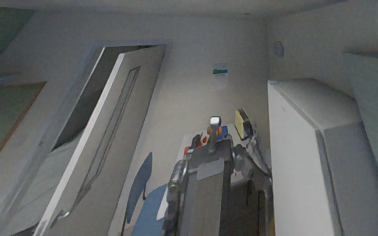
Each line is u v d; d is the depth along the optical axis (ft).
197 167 3.099
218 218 2.713
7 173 4.702
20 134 4.945
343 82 3.523
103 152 3.948
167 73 6.452
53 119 5.175
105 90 3.590
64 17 6.133
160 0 3.946
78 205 3.482
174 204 3.263
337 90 3.551
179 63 6.727
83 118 9.708
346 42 3.508
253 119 6.945
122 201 5.032
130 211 3.945
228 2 4.040
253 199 5.652
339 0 3.564
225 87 6.997
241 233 4.875
